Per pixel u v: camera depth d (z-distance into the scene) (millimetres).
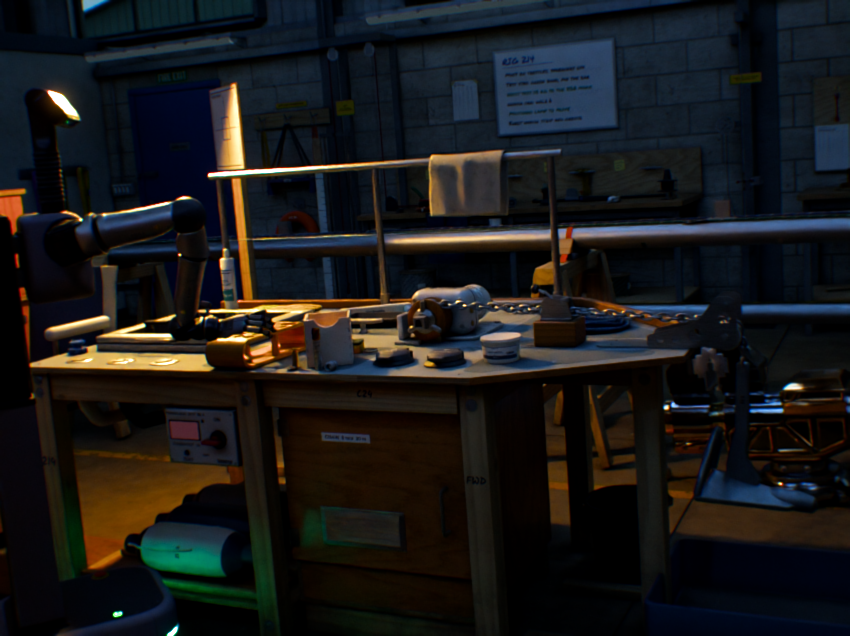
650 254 7648
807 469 3760
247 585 3104
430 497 2753
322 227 8300
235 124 4260
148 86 9274
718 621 2573
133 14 9382
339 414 2829
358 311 3542
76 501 3255
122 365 3045
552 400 5502
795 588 2930
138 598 2750
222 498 3540
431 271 7912
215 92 4423
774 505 2652
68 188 9138
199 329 2597
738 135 7254
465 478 2655
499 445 2914
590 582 3152
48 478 3216
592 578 3251
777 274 7299
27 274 2560
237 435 2909
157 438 5342
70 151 9163
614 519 3142
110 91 9462
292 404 2827
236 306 3837
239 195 4404
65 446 3214
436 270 8393
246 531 3278
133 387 3026
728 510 3738
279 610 2933
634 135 7554
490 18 7781
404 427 2751
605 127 7616
